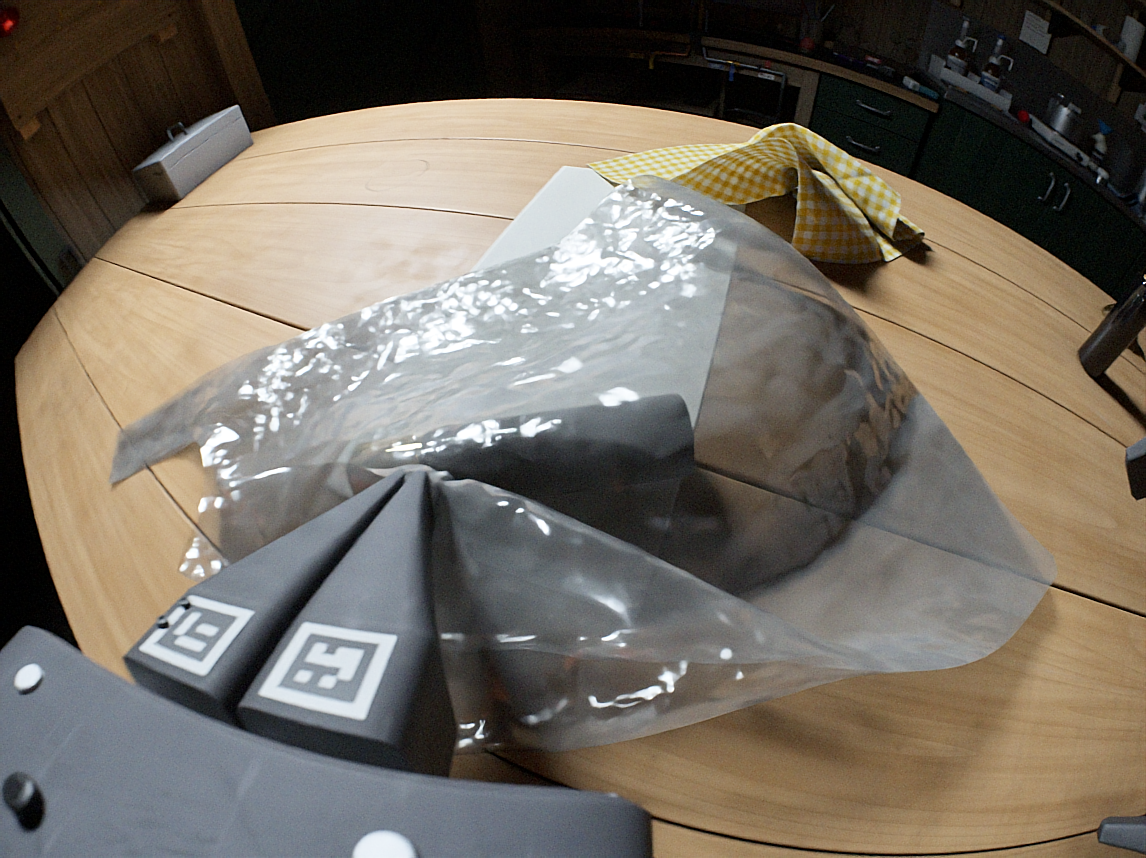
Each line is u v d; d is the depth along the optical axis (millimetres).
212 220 379
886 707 120
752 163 267
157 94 460
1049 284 253
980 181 1107
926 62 1160
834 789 106
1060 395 187
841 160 250
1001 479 163
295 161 433
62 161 323
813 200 221
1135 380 189
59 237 372
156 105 474
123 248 426
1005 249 277
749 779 114
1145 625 93
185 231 383
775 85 1701
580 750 125
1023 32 710
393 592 70
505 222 285
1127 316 143
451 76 1300
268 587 65
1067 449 166
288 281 275
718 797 112
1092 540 133
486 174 331
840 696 126
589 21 1434
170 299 295
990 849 69
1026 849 59
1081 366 200
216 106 620
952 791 92
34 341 346
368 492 115
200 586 60
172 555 163
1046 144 832
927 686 121
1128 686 80
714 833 107
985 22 822
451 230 285
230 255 316
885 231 257
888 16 1102
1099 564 125
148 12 294
